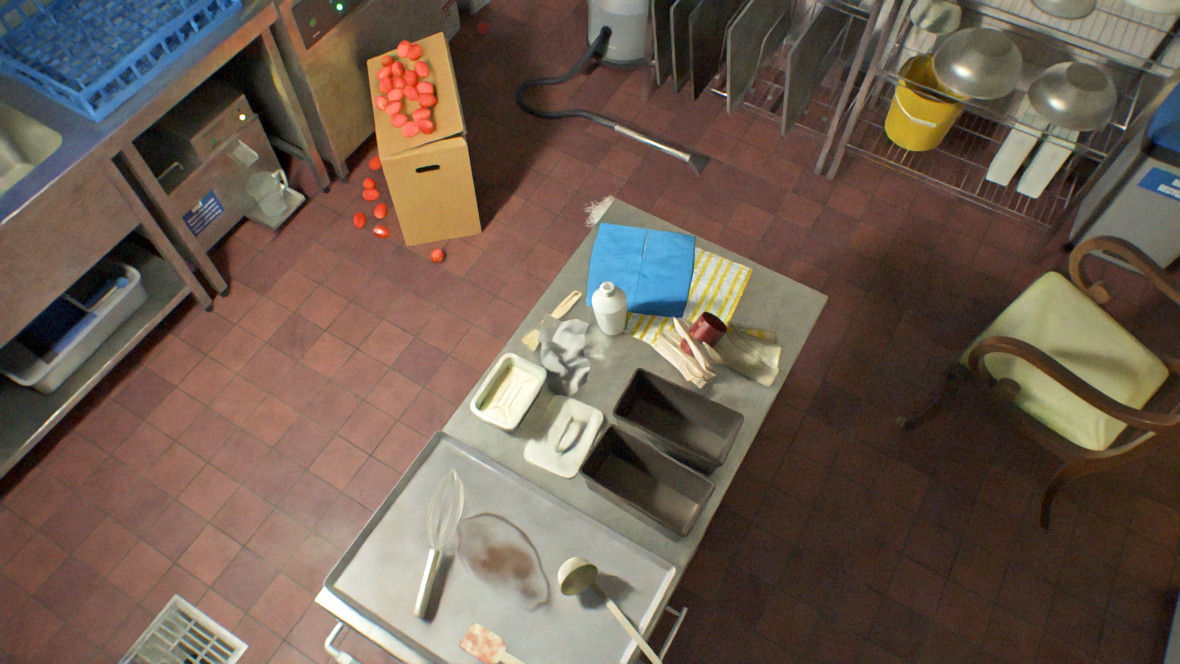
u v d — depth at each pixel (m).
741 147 3.511
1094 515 2.682
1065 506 2.697
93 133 2.316
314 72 2.875
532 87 3.693
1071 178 3.398
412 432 2.823
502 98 3.656
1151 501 2.708
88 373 2.711
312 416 2.853
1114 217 3.021
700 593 2.548
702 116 3.604
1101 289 2.531
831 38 3.361
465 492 1.745
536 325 1.995
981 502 2.703
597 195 3.371
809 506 2.694
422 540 1.692
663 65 3.369
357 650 2.458
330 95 3.004
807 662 2.446
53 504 2.686
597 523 1.697
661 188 3.391
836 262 3.201
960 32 2.861
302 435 2.816
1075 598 2.545
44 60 2.455
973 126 3.455
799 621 2.506
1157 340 3.026
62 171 2.227
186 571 2.576
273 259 3.197
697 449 1.829
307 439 2.808
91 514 2.670
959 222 3.306
